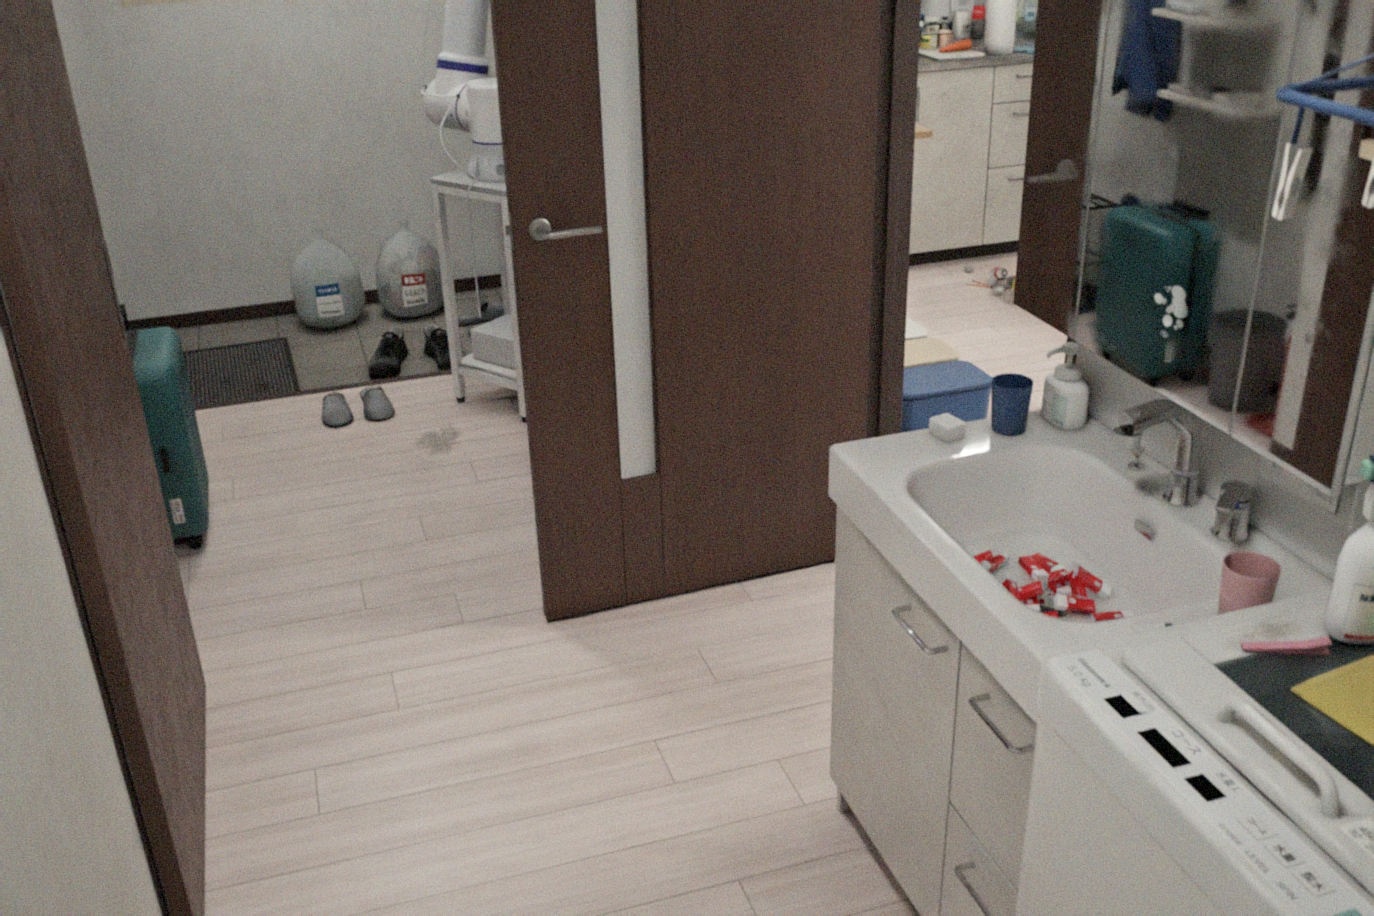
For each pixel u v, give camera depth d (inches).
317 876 97.24
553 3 103.00
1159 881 50.35
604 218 111.70
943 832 81.75
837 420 128.28
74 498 73.88
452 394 177.53
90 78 190.00
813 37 111.43
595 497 122.56
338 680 119.38
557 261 111.84
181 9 189.96
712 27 108.11
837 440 129.25
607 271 113.77
